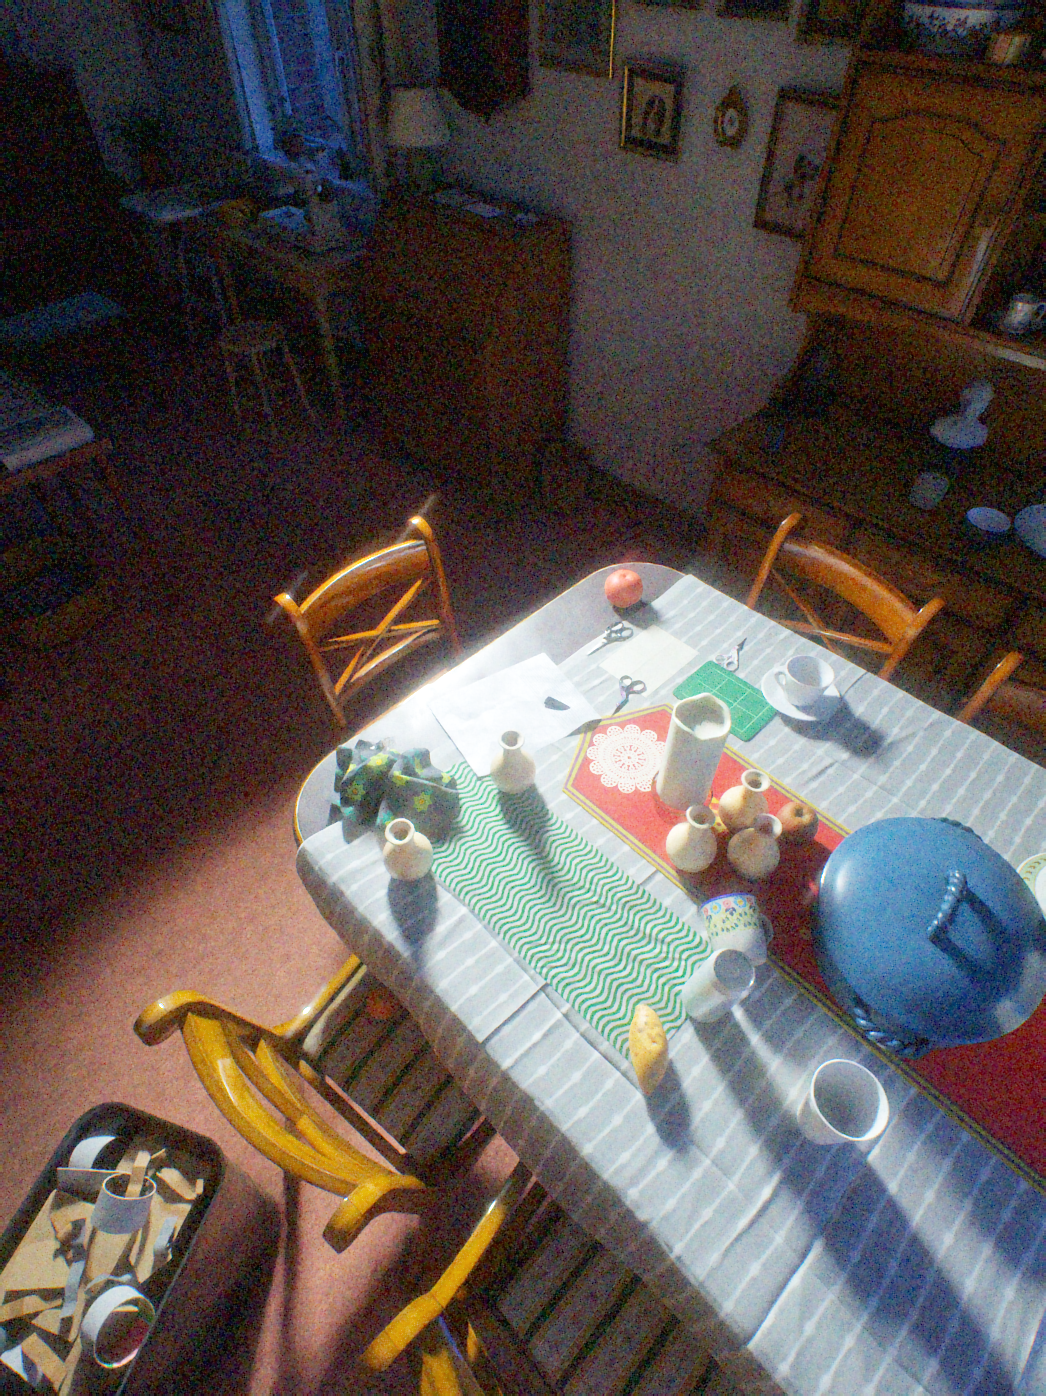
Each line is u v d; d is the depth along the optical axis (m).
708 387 2.534
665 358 2.593
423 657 2.617
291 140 3.383
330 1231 0.836
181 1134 1.254
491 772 1.296
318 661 1.610
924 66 1.456
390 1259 1.506
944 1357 0.828
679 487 2.873
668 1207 0.917
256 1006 1.835
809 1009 1.076
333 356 3.339
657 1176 0.940
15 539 3.079
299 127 3.401
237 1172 1.271
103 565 2.964
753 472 2.034
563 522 3.130
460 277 2.572
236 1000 1.845
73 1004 1.842
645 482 2.986
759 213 2.085
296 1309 1.455
